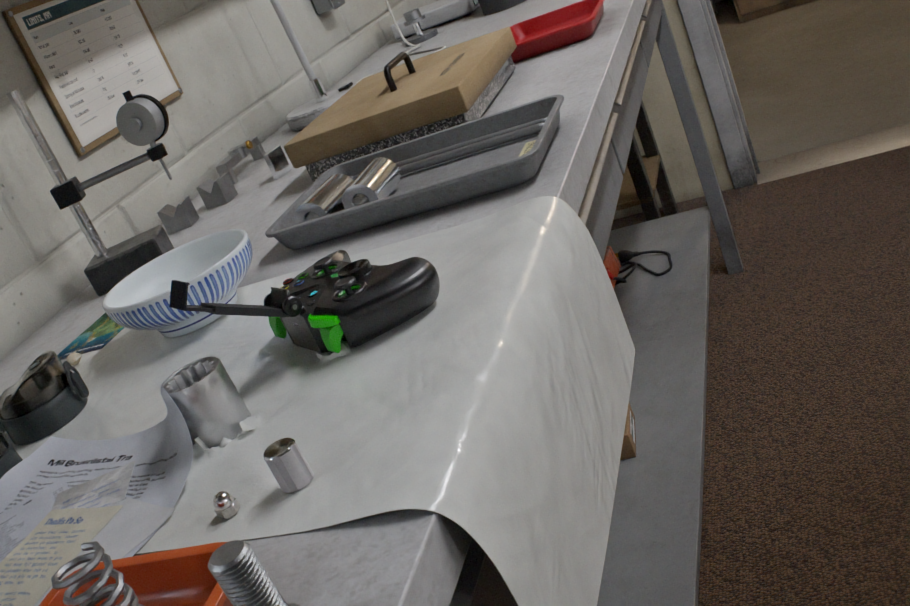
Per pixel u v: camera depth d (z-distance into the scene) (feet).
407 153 3.666
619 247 8.131
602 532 2.145
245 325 2.779
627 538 4.818
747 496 5.716
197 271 3.186
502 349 2.008
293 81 6.247
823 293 7.448
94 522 1.991
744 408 6.523
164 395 2.070
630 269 7.657
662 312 6.811
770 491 5.672
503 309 2.152
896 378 6.138
